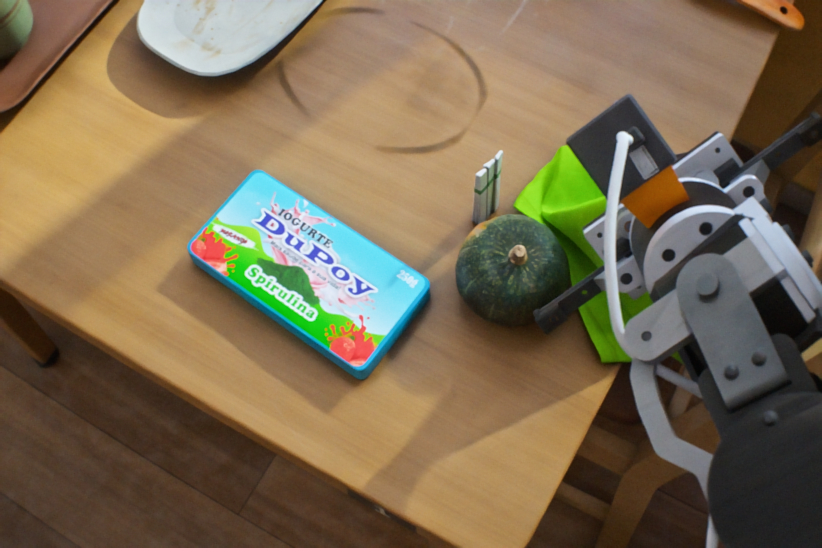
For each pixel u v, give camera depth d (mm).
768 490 340
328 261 684
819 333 382
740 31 787
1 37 746
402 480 639
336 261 684
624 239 521
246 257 686
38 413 1406
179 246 711
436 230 714
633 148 439
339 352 657
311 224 696
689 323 370
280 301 672
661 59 775
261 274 681
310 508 1348
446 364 672
